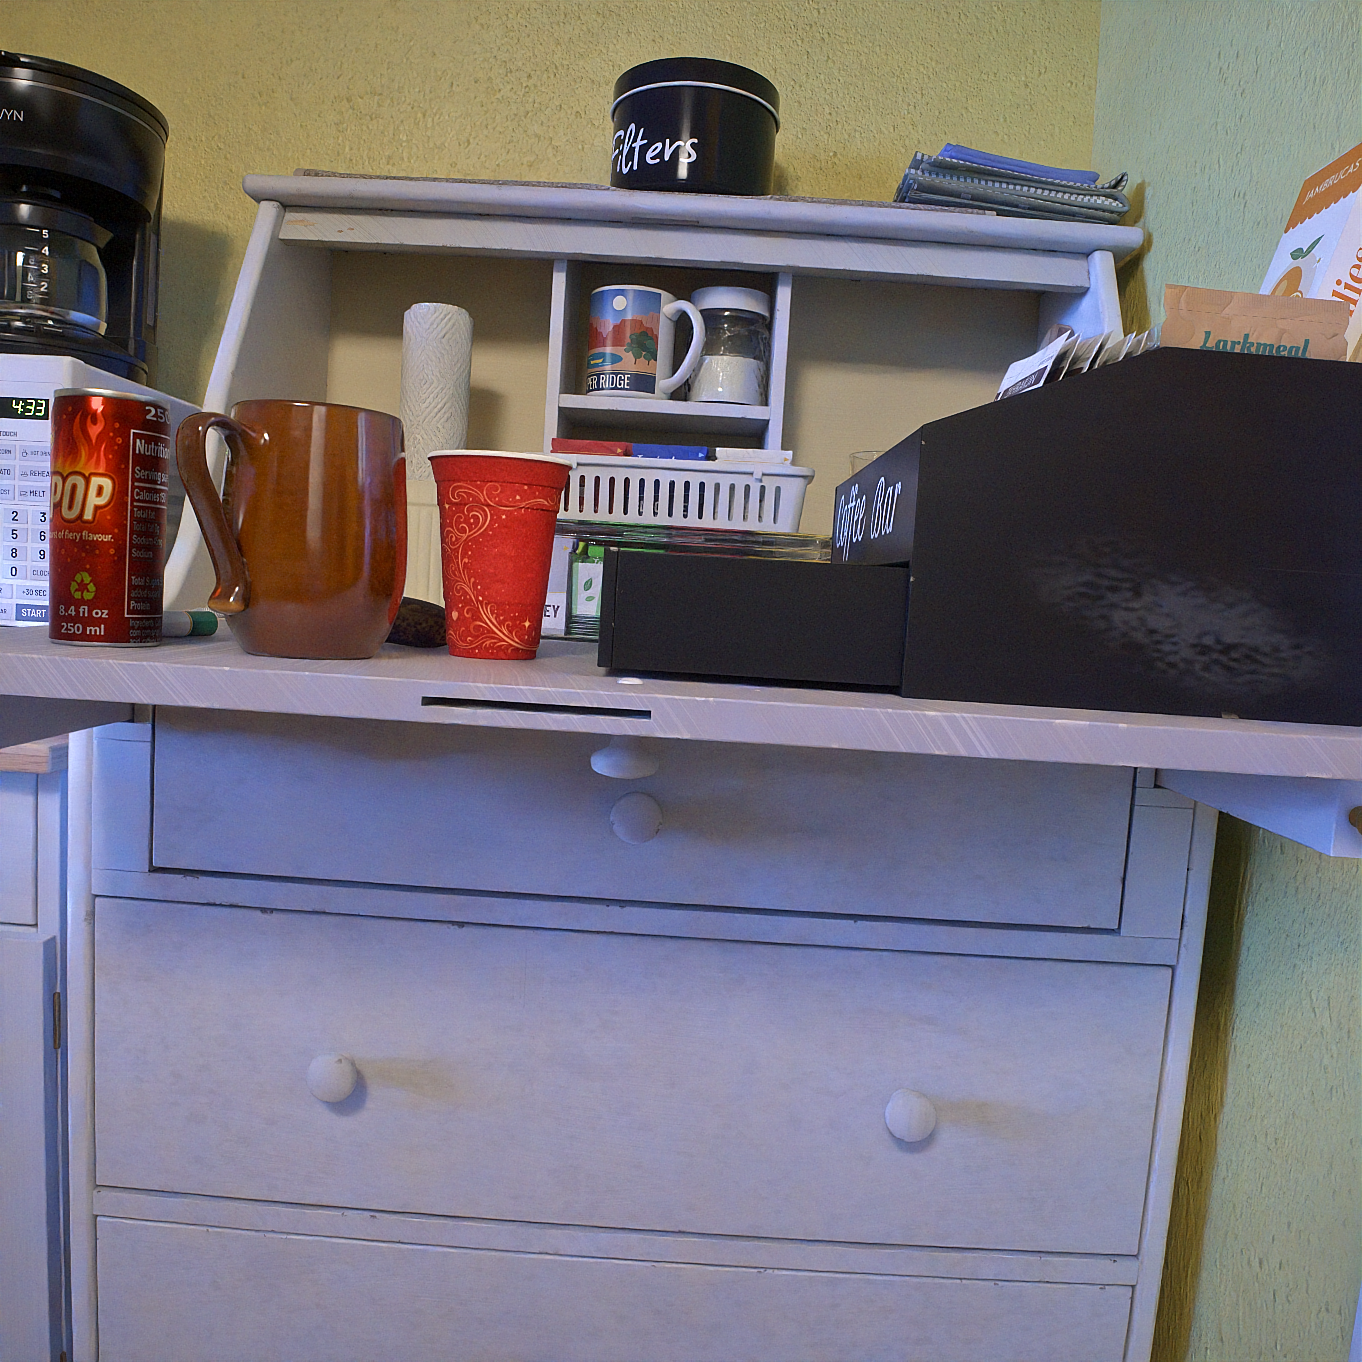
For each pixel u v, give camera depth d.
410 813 0.723
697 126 0.958
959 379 1.128
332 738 0.719
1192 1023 0.730
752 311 1.028
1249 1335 0.683
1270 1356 0.656
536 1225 0.749
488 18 1.122
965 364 1.127
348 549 0.513
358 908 0.729
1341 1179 0.604
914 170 0.980
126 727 0.720
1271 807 0.573
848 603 0.523
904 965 0.728
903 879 0.723
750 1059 0.734
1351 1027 0.607
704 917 0.726
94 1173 0.751
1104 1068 0.732
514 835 0.723
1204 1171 0.762
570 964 0.730
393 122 1.131
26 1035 0.807
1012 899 0.723
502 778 0.720
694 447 0.960
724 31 1.120
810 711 0.460
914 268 0.974
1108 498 0.509
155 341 1.033
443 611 0.659
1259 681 0.515
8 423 0.786
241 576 0.503
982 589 0.513
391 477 0.531
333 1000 0.734
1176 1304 0.784
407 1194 0.744
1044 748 0.460
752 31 1.120
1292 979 0.671
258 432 0.502
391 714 0.462
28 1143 0.814
